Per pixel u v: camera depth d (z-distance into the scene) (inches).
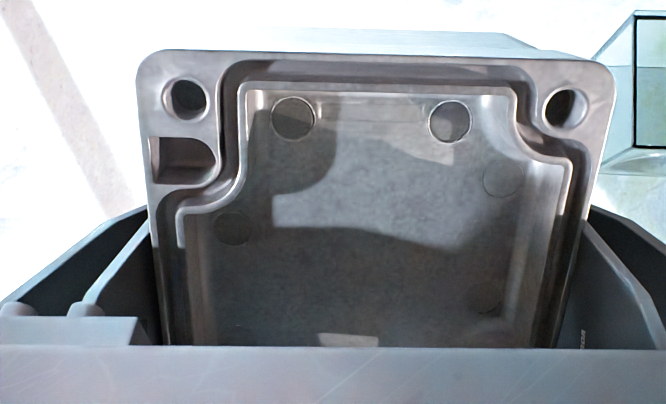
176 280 4.27
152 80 3.50
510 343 4.58
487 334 4.72
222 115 3.73
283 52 3.46
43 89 16.81
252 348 2.13
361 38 4.56
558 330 4.39
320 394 1.99
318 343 4.80
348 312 4.68
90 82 16.69
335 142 4.08
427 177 4.21
